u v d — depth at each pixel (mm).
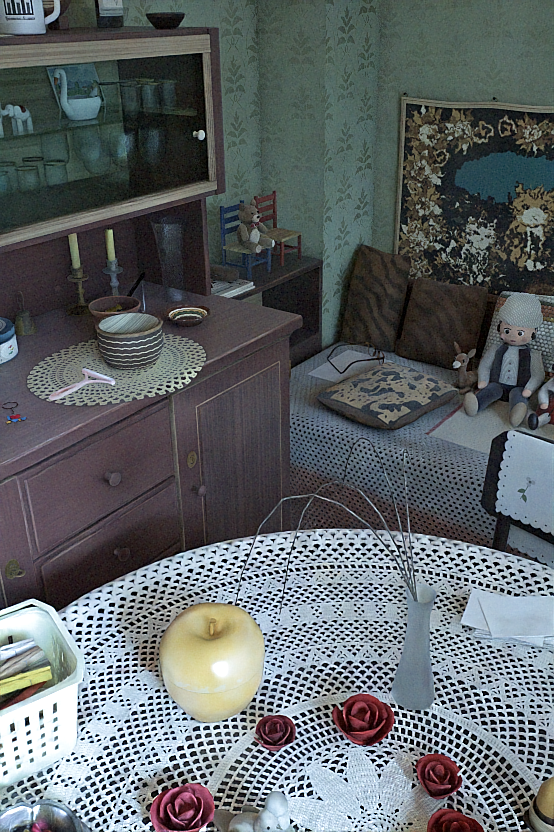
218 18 2258
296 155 2482
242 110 2436
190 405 1729
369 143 2608
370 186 2683
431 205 2593
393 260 2571
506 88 2330
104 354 1650
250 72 2421
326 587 1280
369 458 2101
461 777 941
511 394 2234
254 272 2433
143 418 1622
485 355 2289
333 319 2718
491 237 2513
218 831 908
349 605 1239
